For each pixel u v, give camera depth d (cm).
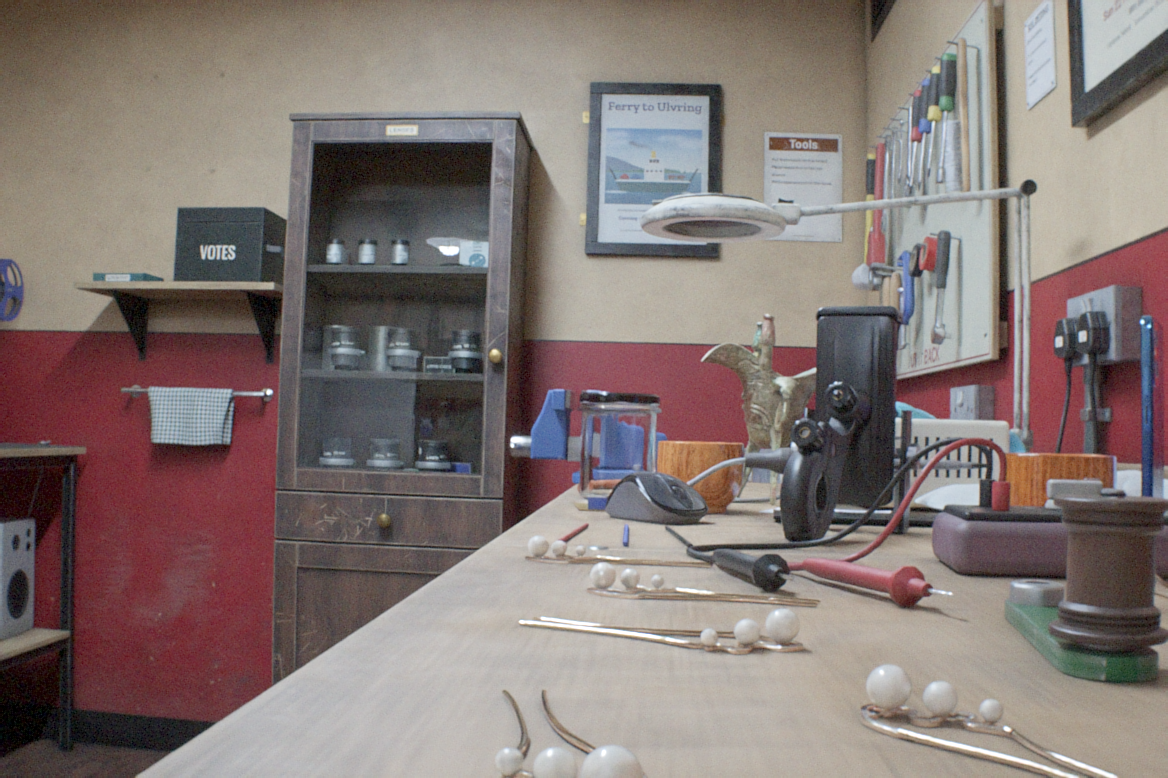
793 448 84.8
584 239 294.7
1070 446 140.1
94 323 303.2
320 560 263.7
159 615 298.8
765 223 135.4
